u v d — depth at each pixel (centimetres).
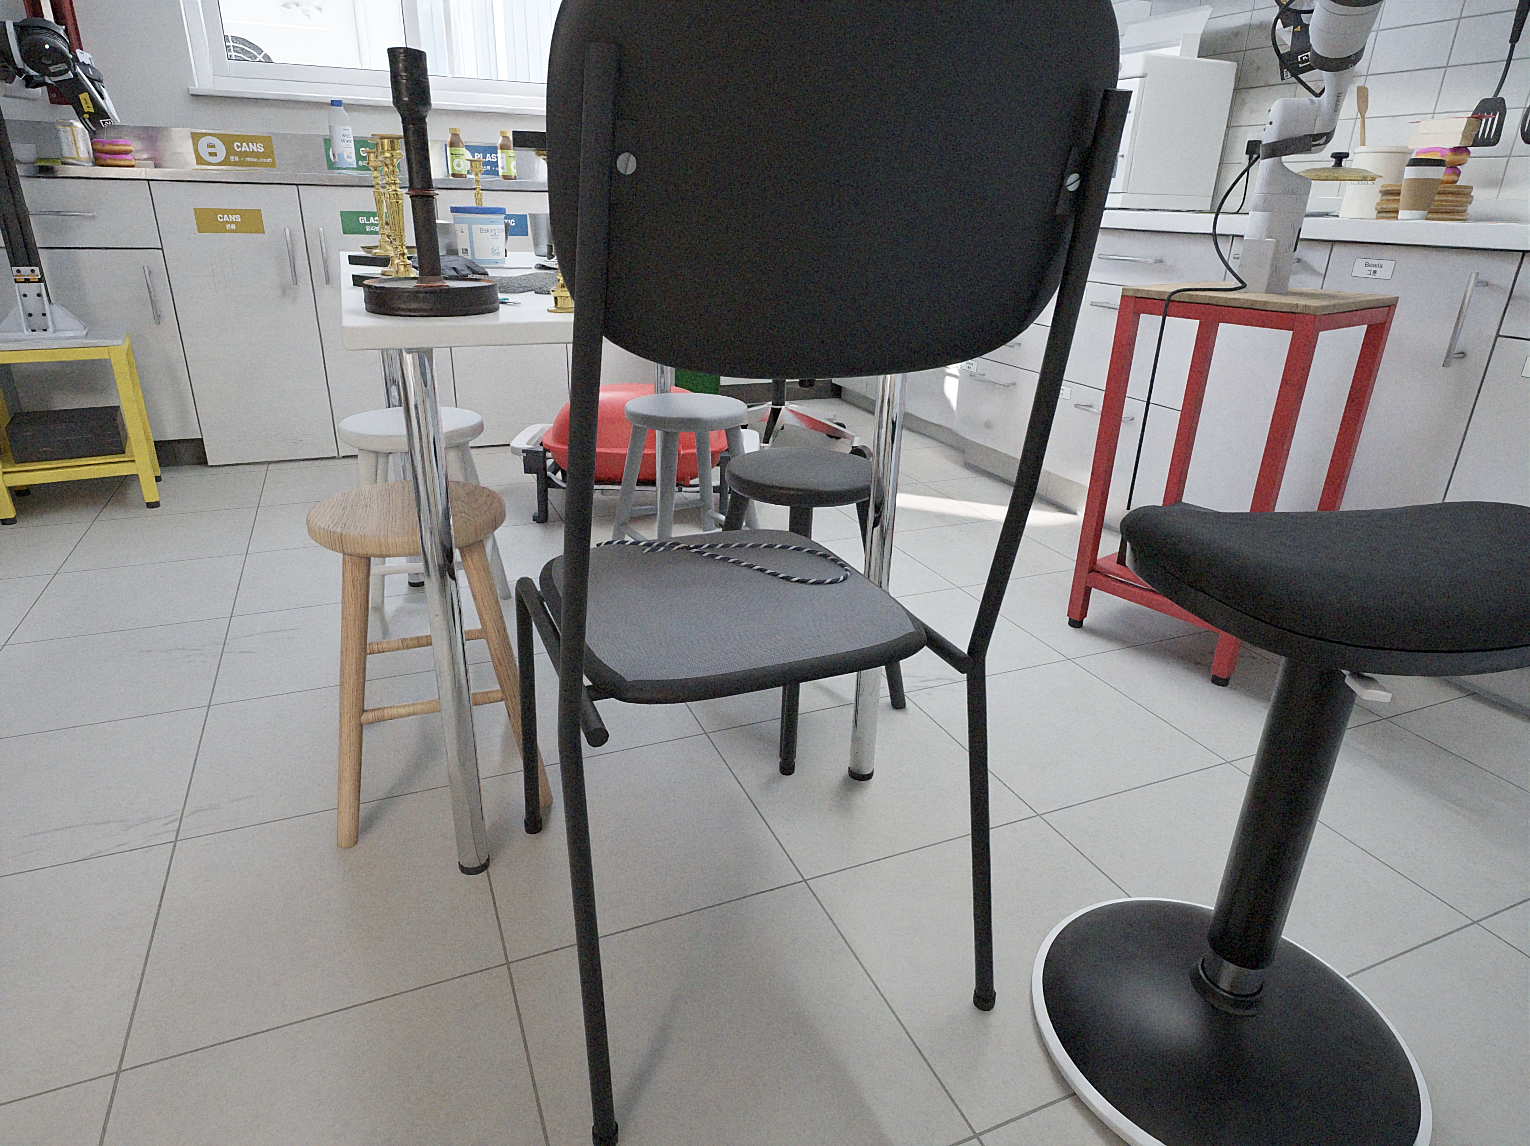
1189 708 172.4
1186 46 258.1
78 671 174.1
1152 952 106.3
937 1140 91.6
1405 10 224.4
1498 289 163.3
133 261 271.5
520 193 305.9
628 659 89.2
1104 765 154.0
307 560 228.5
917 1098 95.8
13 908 117.3
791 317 67.1
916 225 66.9
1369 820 141.9
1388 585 72.3
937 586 223.9
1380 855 134.2
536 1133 91.2
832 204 63.6
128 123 296.2
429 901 120.4
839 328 68.9
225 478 290.0
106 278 270.4
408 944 113.5
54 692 166.7
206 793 140.4
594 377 63.6
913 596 217.8
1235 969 96.9
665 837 133.7
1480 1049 103.4
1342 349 190.6
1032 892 125.0
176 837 130.8
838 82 59.4
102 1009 103.4
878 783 147.5
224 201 274.9
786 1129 92.3
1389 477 185.1
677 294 64.0
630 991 107.7
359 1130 91.0
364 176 285.8
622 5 54.3
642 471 251.9
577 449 66.1
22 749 149.9
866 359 71.5
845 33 58.0
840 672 91.5
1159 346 170.3
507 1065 98.2
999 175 68.0
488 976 109.2
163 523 250.4
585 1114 93.2
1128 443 247.9
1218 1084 91.7
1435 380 174.8
